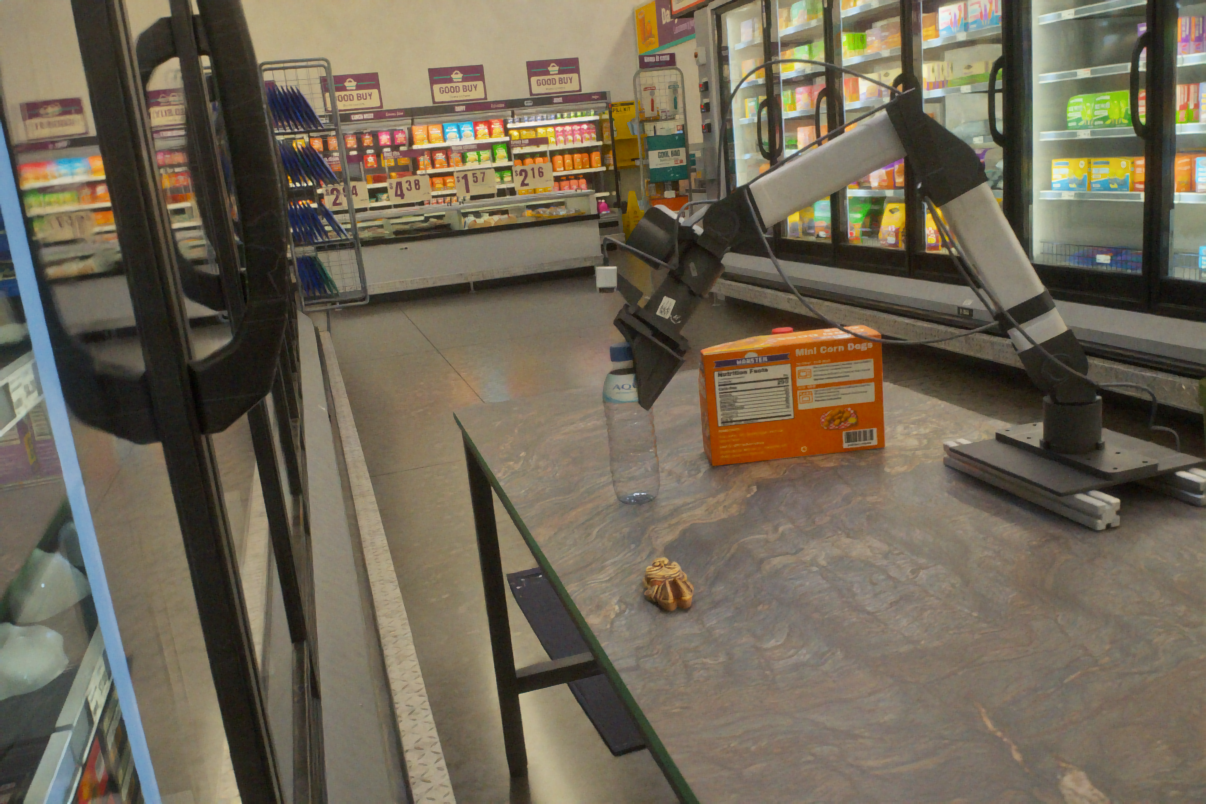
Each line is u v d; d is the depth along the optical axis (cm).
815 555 106.9
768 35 645.0
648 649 90.5
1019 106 439.2
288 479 201.9
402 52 1246.6
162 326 66.4
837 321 582.0
